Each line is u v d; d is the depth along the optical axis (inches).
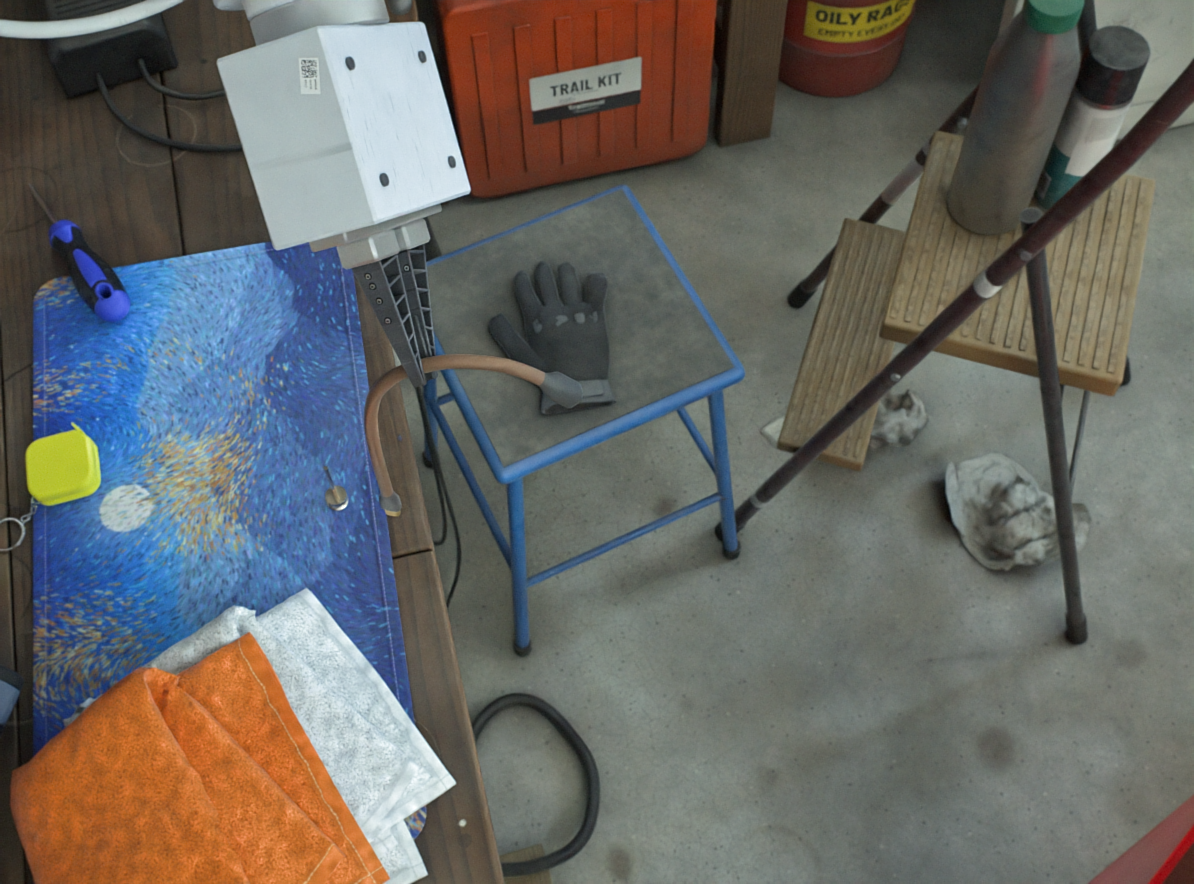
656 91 87.45
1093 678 75.86
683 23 82.97
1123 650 76.58
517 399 63.56
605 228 68.12
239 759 33.91
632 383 63.82
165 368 42.25
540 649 77.44
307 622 37.64
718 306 88.20
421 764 36.01
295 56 24.42
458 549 74.13
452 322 65.68
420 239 27.74
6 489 40.57
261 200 25.35
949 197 66.04
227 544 39.35
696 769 73.98
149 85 47.01
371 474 40.32
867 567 79.34
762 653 77.01
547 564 79.91
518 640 76.01
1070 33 56.40
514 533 67.43
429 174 27.01
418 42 27.61
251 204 45.34
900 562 79.43
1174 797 72.65
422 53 27.52
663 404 63.37
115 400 41.74
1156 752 73.82
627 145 91.01
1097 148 62.12
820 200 92.07
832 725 74.95
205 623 38.21
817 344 74.79
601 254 67.37
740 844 72.04
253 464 40.57
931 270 65.00
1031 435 83.19
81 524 39.77
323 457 40.63
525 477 82.66
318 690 36.20
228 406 41.54
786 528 80.64
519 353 64.09
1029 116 58.89
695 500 81.65
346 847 33.63
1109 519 80.41
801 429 72.30
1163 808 72.40
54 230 43.70
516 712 75.73
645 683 76.34
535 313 64.90
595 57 83.77
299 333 42.74
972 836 71.95
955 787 73.19
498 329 64.69
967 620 77.65
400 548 39.28
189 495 40.13
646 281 66.54
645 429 84.03
